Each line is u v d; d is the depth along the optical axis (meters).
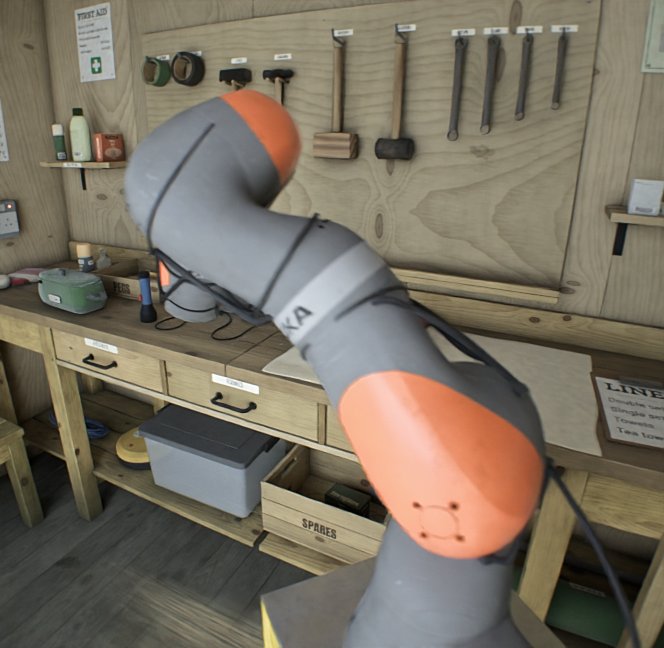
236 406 1.276
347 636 0.649
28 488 1.759
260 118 0.503
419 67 1.310
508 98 1.235
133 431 1.959
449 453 0.407
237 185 0.489
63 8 1.831
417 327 0.469
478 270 1.410
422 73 1.311
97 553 1.699
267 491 1.499
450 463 0.405
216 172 0.476
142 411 2.241
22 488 1.735
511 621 0.539
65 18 1.841
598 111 1.163
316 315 0.472
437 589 0.520
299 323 0.484
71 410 1.693
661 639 1.087
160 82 1.651
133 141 1.870
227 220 0.469
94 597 1.523
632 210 1.051
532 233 1.312
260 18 1.469
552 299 1.251
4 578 1.565
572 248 1.289
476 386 0.456
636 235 1.208
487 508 0.399
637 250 1.217
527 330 1.390
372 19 1.324
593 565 1.392
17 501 1.778
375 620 0.578
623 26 1.081
